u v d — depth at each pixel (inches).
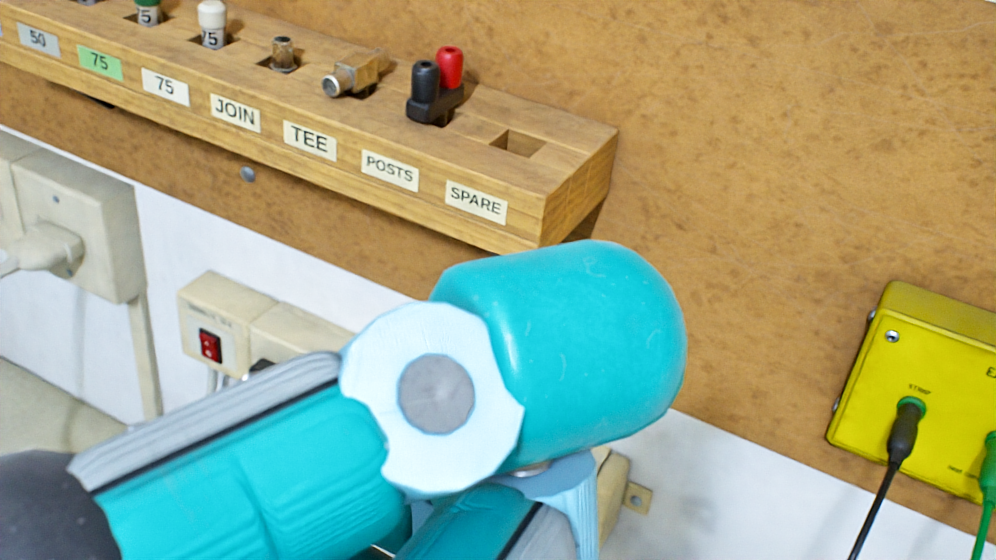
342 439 3.17
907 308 15.22
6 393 32.71
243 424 3.11
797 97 15.31
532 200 15.14
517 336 3.45
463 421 3.34
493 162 15.75
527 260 3.72
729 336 18.04
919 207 15.18
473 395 3.38
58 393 32.91
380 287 23.11
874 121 14.90
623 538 23.05
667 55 16.05
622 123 17.06
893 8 14.02
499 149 16.12
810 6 14.57
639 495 21.90
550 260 3.72
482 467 3.34
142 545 2.87
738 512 20.90
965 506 17.27
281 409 3.16
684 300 18.16
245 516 3.00
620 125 17.09
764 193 16.35
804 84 15.16
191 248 26.02
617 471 21.23
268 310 24.69
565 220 16.25
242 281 25.60
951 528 18.47
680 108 16.38
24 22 19.22
